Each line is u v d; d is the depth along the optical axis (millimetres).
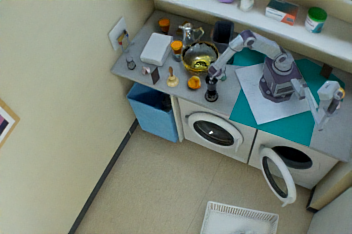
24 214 1817
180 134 2748
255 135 2351
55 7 1478
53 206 2114
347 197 1710
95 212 2615
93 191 2616
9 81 1379
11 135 1514
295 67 1796
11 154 1557
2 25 1214
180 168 2756
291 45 2115
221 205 2354
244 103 1971
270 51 1591
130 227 2535
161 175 2738
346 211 1617
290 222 2445
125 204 2634
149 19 2401
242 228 2459
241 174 2685
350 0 1277
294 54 2134
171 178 2718
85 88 2010
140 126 2986
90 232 2531
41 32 1460
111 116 2475
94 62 1995
